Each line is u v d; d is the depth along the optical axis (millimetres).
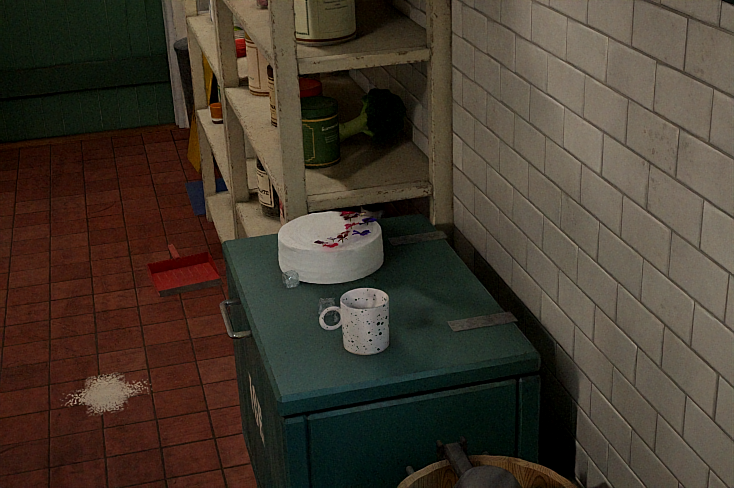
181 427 3262
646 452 1765
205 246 4466
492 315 2023
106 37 5712
